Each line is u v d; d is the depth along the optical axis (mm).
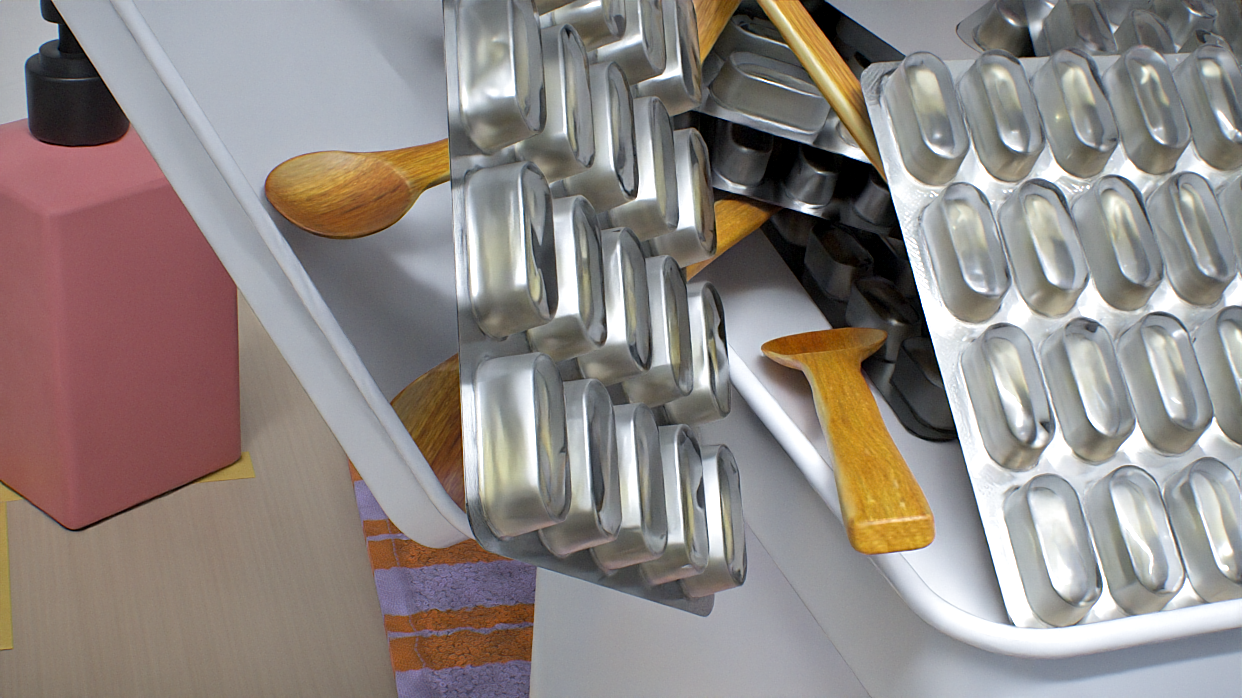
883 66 403
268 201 412
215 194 379
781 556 359
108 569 663
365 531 689
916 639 308
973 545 381
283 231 412
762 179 450
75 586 653
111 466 680
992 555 357
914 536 273
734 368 361
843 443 327
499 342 299
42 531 680
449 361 410
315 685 615
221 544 682
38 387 660
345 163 422
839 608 336
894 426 421
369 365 423
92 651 622
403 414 409
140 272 658
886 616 318
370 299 434
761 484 364
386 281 443
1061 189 399
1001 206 393
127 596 650
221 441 716
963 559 376
